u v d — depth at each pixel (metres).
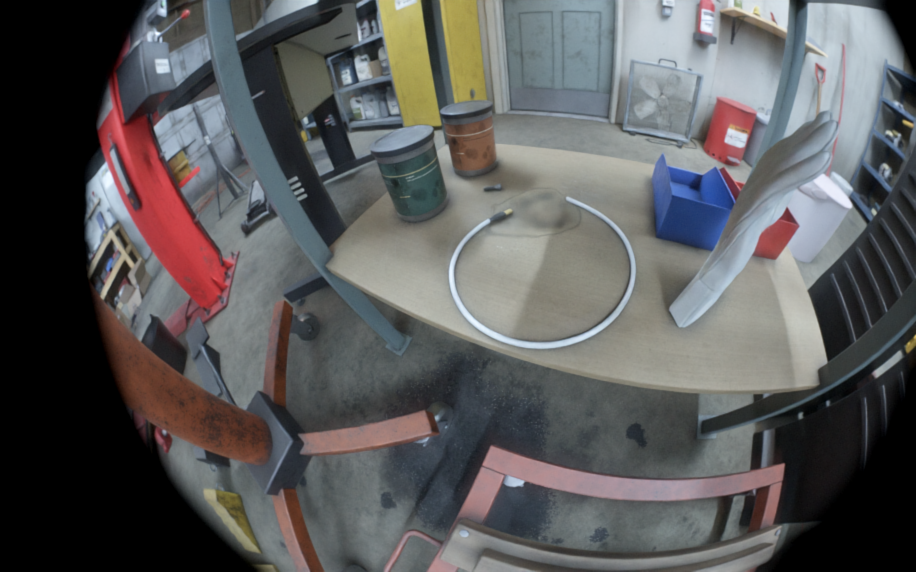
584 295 0.279
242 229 0.953
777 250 0.257
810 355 0.138
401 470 0.327
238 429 0.134
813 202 0.493
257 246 0.909
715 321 0.224
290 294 0.609
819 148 0.074
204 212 1.451
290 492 0.145
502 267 0.321
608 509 0.248
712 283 0.180
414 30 1.293
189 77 0.147
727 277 0.166
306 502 0.188
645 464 0.310
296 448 0.209
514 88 1.924
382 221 0.413
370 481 0.291
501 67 1.744
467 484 0.317
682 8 0.977
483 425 0.421
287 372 0.461
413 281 0.310
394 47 1.415
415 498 0.279
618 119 1.697
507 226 0.381
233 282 0.709
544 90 1.852
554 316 0.262
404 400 0.459
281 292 0.689
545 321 0.258
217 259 0.680
